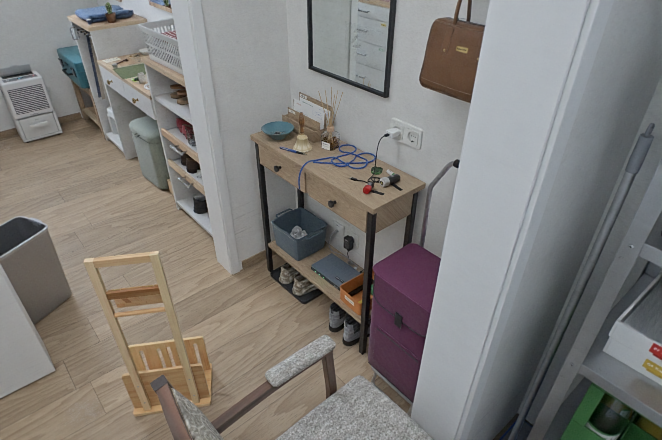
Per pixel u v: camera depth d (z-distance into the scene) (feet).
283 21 6.518
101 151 11.981
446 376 4.005
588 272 3.616
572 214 3.490
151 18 10.214
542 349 5.145
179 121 8.521
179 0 5.661
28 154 11.836
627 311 3.211
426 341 4.036
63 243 8.831
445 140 5.187
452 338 3.746
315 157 6.133
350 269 7.105
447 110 5.008
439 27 4.330
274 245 7.757
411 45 5.045
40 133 12.455
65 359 6.632
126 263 4.531
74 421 5.850
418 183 5.595
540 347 5.017
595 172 3.391
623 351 3.182
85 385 6.283
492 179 2.859
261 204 7.387
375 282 5.237
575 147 2.862
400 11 4.983
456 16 4.189
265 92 6.865
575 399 4.415
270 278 8.055
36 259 6.860
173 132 8.699
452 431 4.258
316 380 6.372
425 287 5.000
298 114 6.707
